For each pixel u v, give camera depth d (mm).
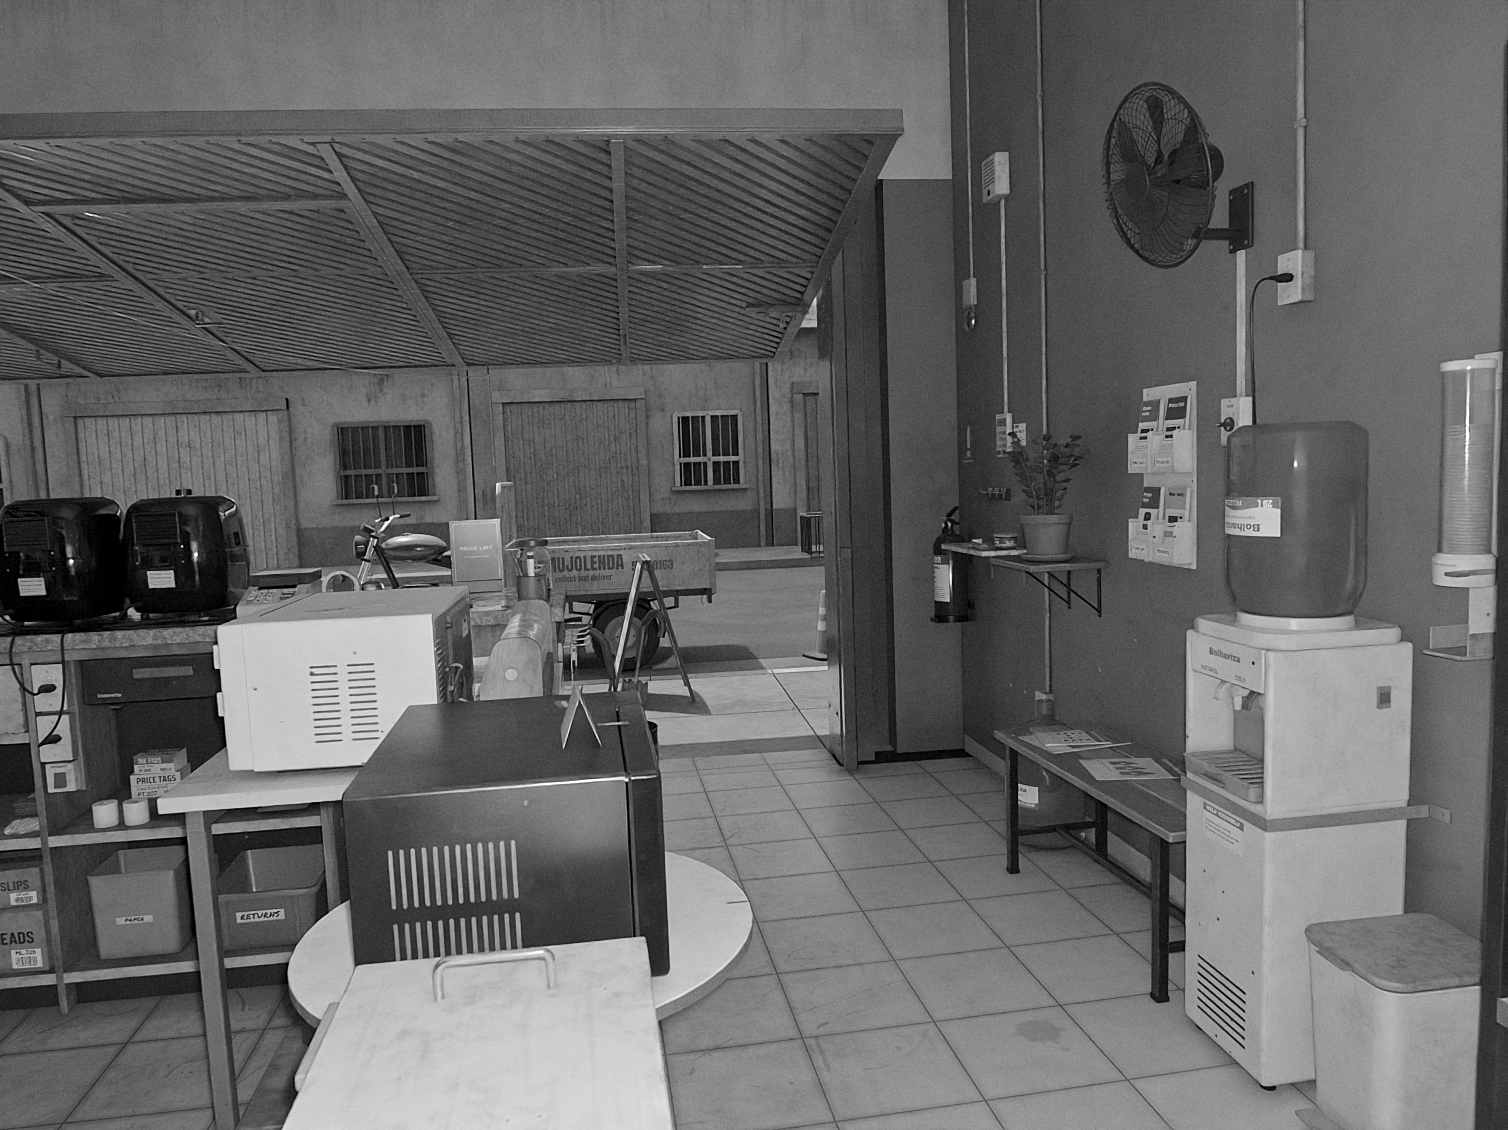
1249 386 2612
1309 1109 1995
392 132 2915
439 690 1767
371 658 1718
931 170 4553
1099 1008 2480
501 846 1157
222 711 1738
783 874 3385
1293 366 2445
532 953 931
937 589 4543
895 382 4616
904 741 4764
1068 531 3456
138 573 2743
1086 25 3321
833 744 4781
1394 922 2036
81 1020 2581
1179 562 2889
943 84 4527
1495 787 1398
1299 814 2055
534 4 4303
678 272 4196
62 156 2983
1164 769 2861
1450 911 2059
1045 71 3624
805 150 3218
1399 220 2101
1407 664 2059
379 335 4848
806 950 2843
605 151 3171
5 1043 2478
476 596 3001
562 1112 751
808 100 4466
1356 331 2238
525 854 1150
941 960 2755
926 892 3199
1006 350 4081
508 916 1165
